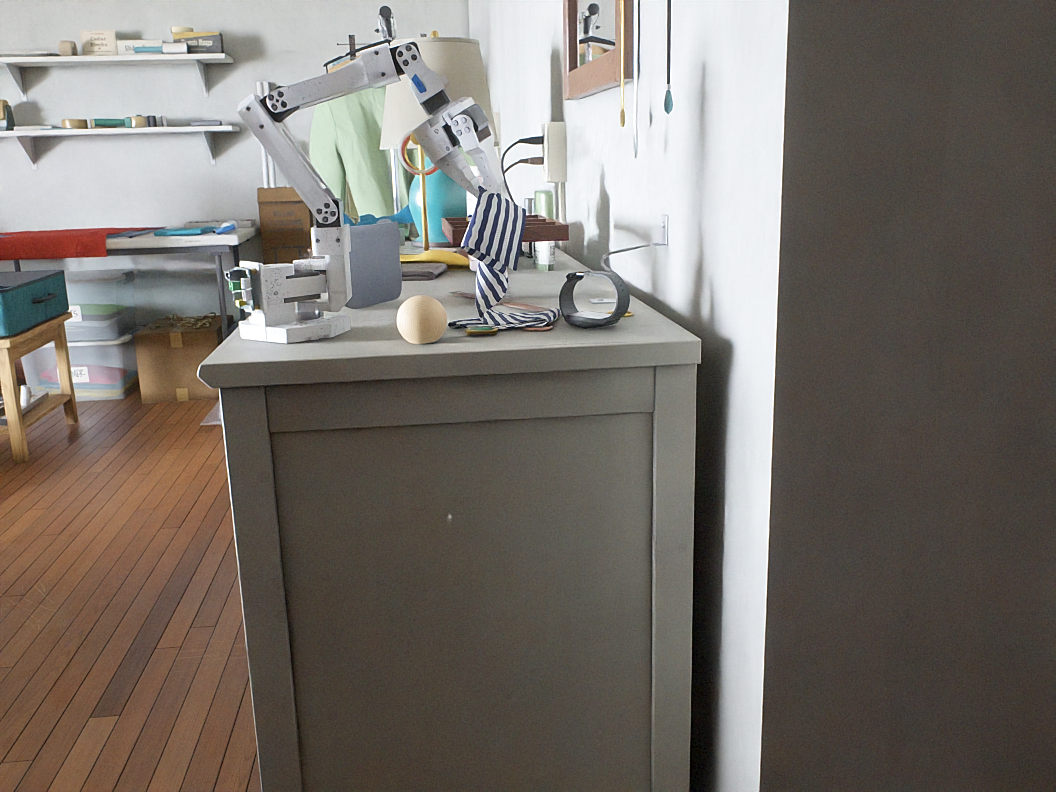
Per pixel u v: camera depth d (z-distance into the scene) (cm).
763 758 92.6
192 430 387.1
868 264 81.9
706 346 102.9
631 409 96.0
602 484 98.2
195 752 175.6
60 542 275.6
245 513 94.1
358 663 100.0
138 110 453.1
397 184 345.7
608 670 103.4
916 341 84.1
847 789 94.5
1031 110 80.3
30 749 177.9
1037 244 83.1
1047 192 82.1
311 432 93.7
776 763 92.9
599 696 104.0
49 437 383.0
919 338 84.0
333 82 94.8
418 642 100.2
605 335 97.0
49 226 461.1
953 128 79.9
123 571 254.7
